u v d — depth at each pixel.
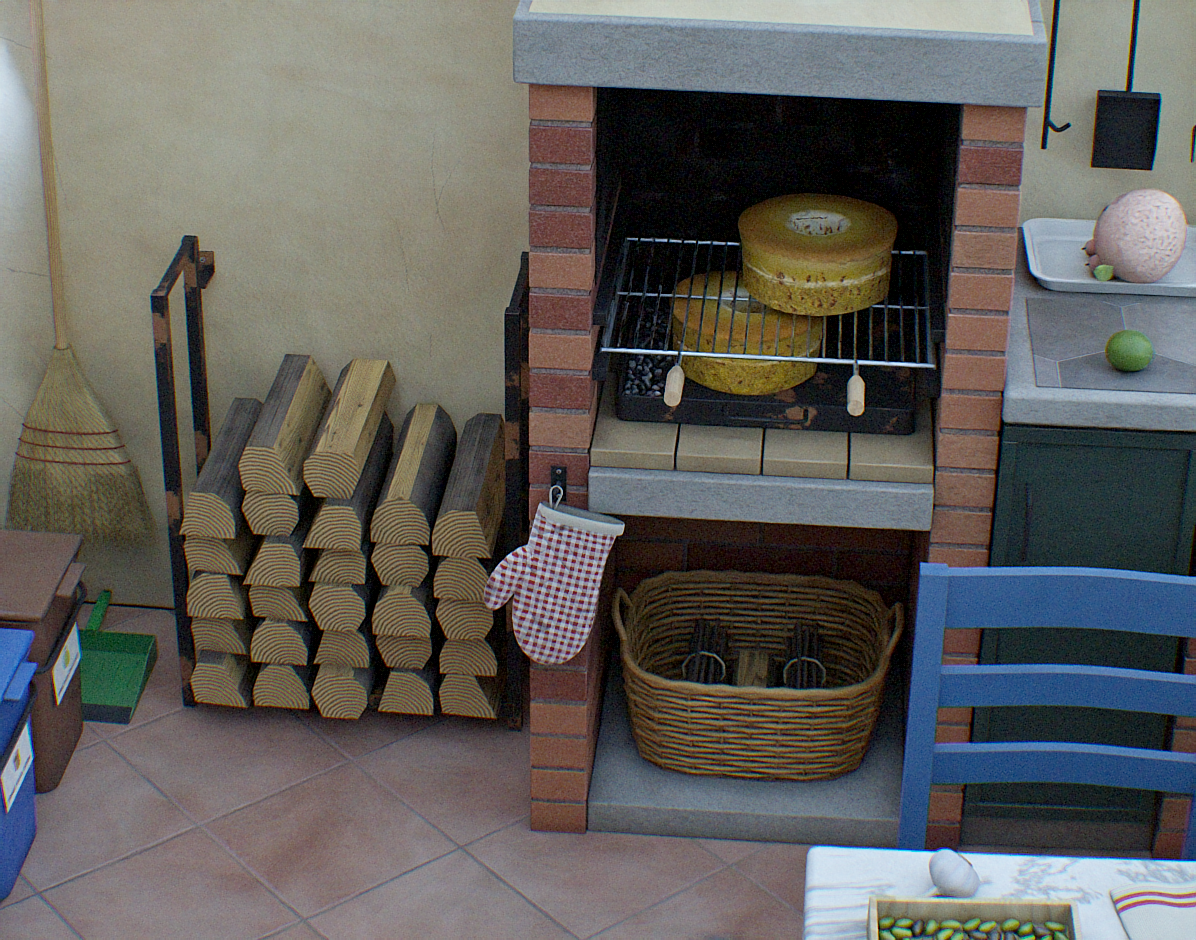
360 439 4.202
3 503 4.689
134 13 4.249
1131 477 3.776
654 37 3.540
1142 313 3.951
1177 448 3.739
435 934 3.922
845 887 2.853
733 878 4.055
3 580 4.129
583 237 3.701
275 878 4.040
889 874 2.874
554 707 4.054
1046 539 3.834
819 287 3.934
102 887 4.004
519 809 4.218
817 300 3.947
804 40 3.521
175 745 4.363
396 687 4.342
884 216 4.039
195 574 4.309
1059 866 2.883
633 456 3.846
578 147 3.643
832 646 4.423
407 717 4.453
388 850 4.112
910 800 3.204
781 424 3.901
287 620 4.313
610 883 4.043
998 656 3.930
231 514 4.208
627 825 4.153
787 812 4.117
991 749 3.186
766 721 4.123
